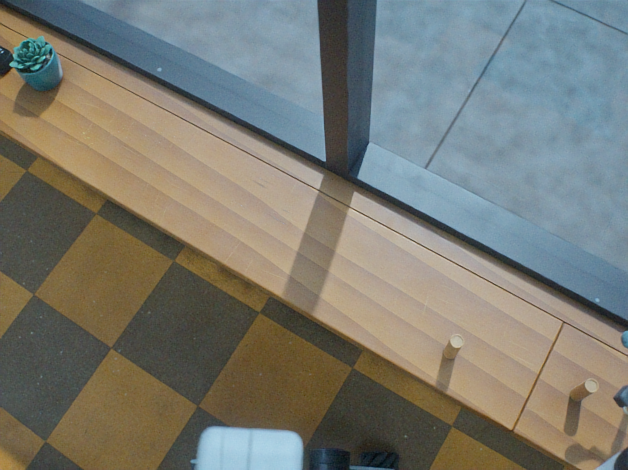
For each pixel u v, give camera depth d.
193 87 1.224
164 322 1.871
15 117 1.239
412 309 1.054
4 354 1.848
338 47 0.846
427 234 1.106
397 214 1.123
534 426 0.971
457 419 1.730
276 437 0.554
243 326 1.858
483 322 1.041
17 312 1.899
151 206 1.148
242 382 1.793
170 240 1.975
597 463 0.944
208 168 1.174
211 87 1.222
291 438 0.555
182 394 1.785
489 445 1.698
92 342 1.854
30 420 1.769
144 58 1.257
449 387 1.001
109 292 1.914
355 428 1.731
